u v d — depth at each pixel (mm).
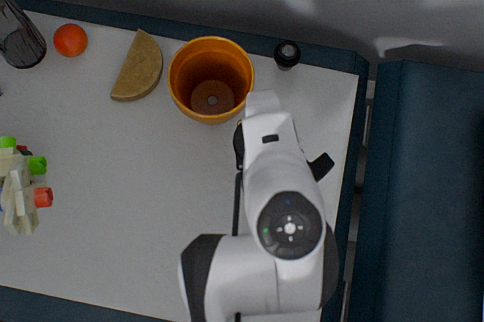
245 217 991
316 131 1030
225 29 1104
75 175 1004
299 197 579
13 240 977
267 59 1061
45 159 940
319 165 840
